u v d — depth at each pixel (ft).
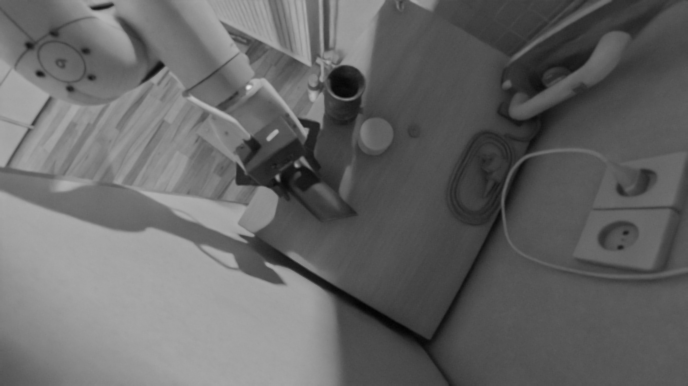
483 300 1.187
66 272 0.419
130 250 0.622
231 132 0.897
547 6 1.609
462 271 1.339
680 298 0.506
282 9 2.798
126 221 0.749
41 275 0.376
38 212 0.510
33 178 0.614
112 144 4.096
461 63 1.474
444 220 1.369
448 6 2.085
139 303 0.472
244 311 0.695
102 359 0.321
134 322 0.421
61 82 0.477
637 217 0.675
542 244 1.031
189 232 1.001
